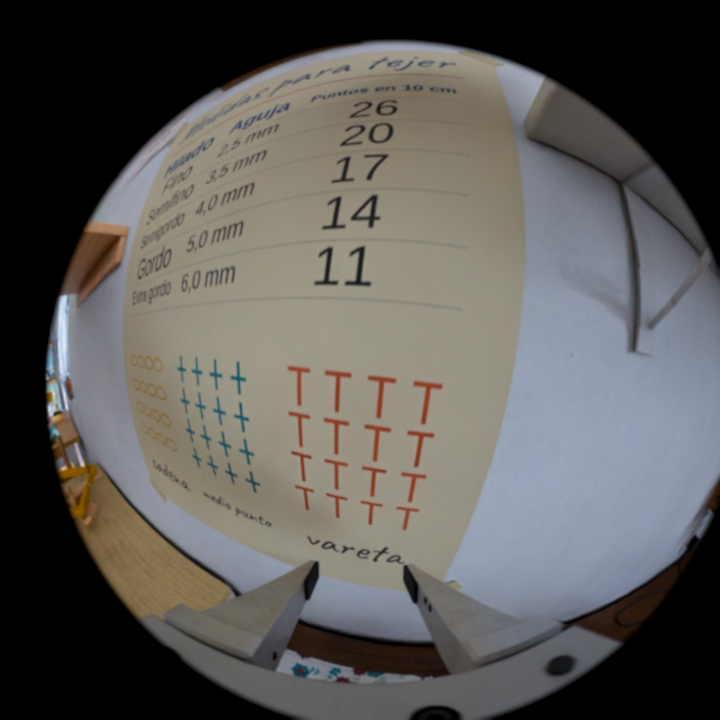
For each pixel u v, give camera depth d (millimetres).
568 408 120
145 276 132
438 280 113
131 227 121
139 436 187
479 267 108
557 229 96
